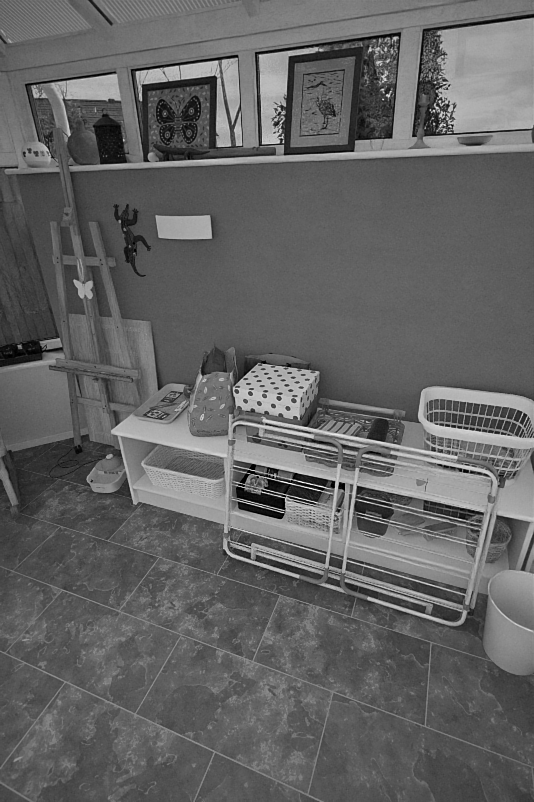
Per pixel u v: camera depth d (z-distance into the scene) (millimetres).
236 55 1880
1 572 2052
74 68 2143
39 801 1301
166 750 1402
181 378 2574
